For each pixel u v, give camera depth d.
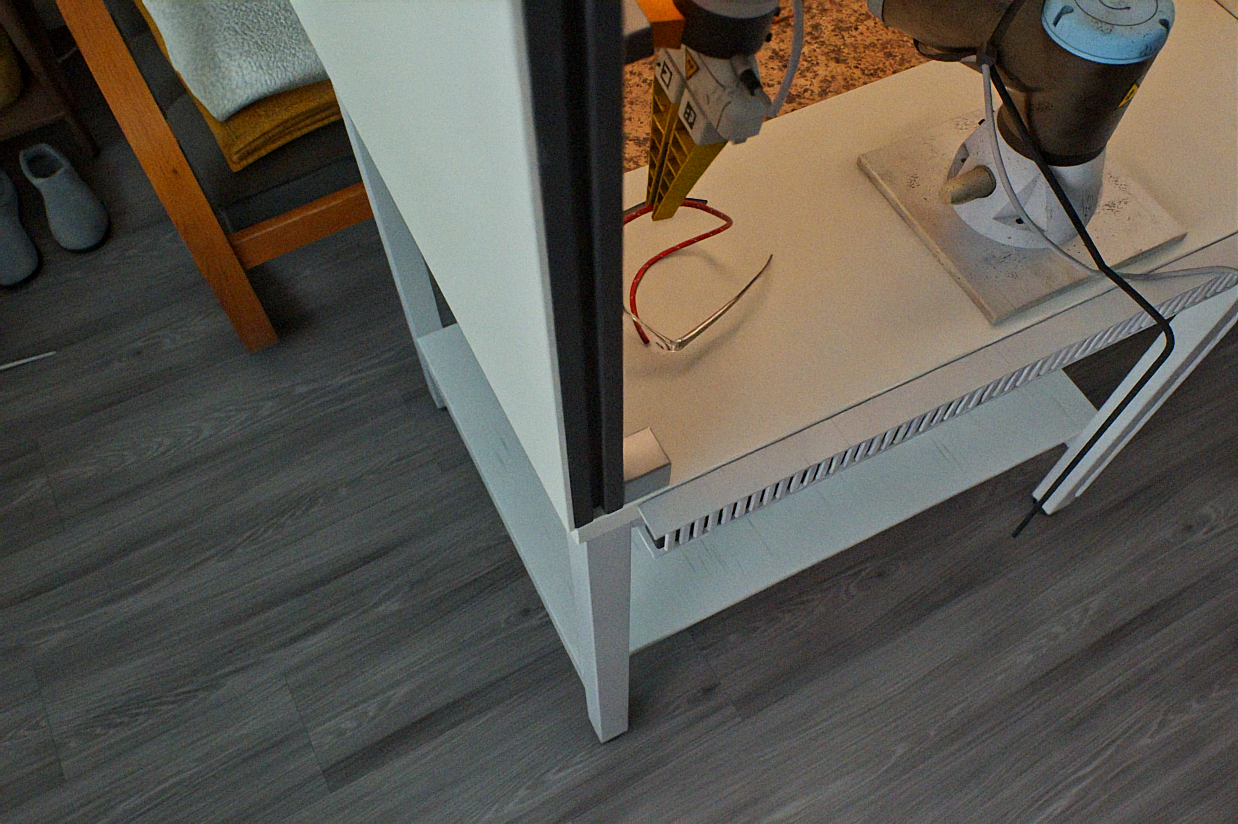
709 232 0.872
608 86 0.410
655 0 0.591
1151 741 1.481
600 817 1.418
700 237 0.879
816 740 1.475
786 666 1.529
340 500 1.655
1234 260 0.901
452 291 0.802
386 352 1.802
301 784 1.433
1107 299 0.877
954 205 0.906
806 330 0.853
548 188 0.442
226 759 1.449
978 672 1.529
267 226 1.499
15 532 1.619
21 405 1.736
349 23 0.724
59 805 1.415
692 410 0.812
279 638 1.539
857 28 1.042
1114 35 0.721
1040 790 1.445
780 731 1.480
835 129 0.971
